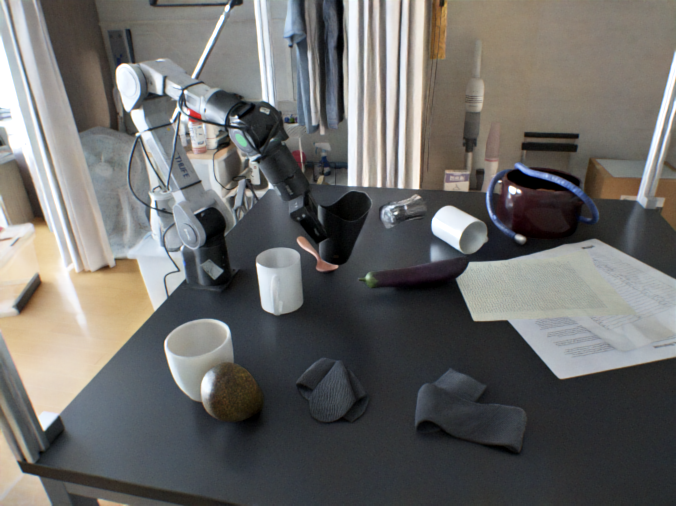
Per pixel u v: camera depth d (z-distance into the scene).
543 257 1.057
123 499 0.626
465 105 2.421
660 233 1.151
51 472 0.614
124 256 2.697
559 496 0.559
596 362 0.758
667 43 2.255
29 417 0.602
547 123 2.526
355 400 0.679
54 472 0.613
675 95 1.180
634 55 2.305
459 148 2.678
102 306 2.295
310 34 2.043
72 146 2.338
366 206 0.905
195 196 0.929
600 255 1.060
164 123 0.913
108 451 0.630
